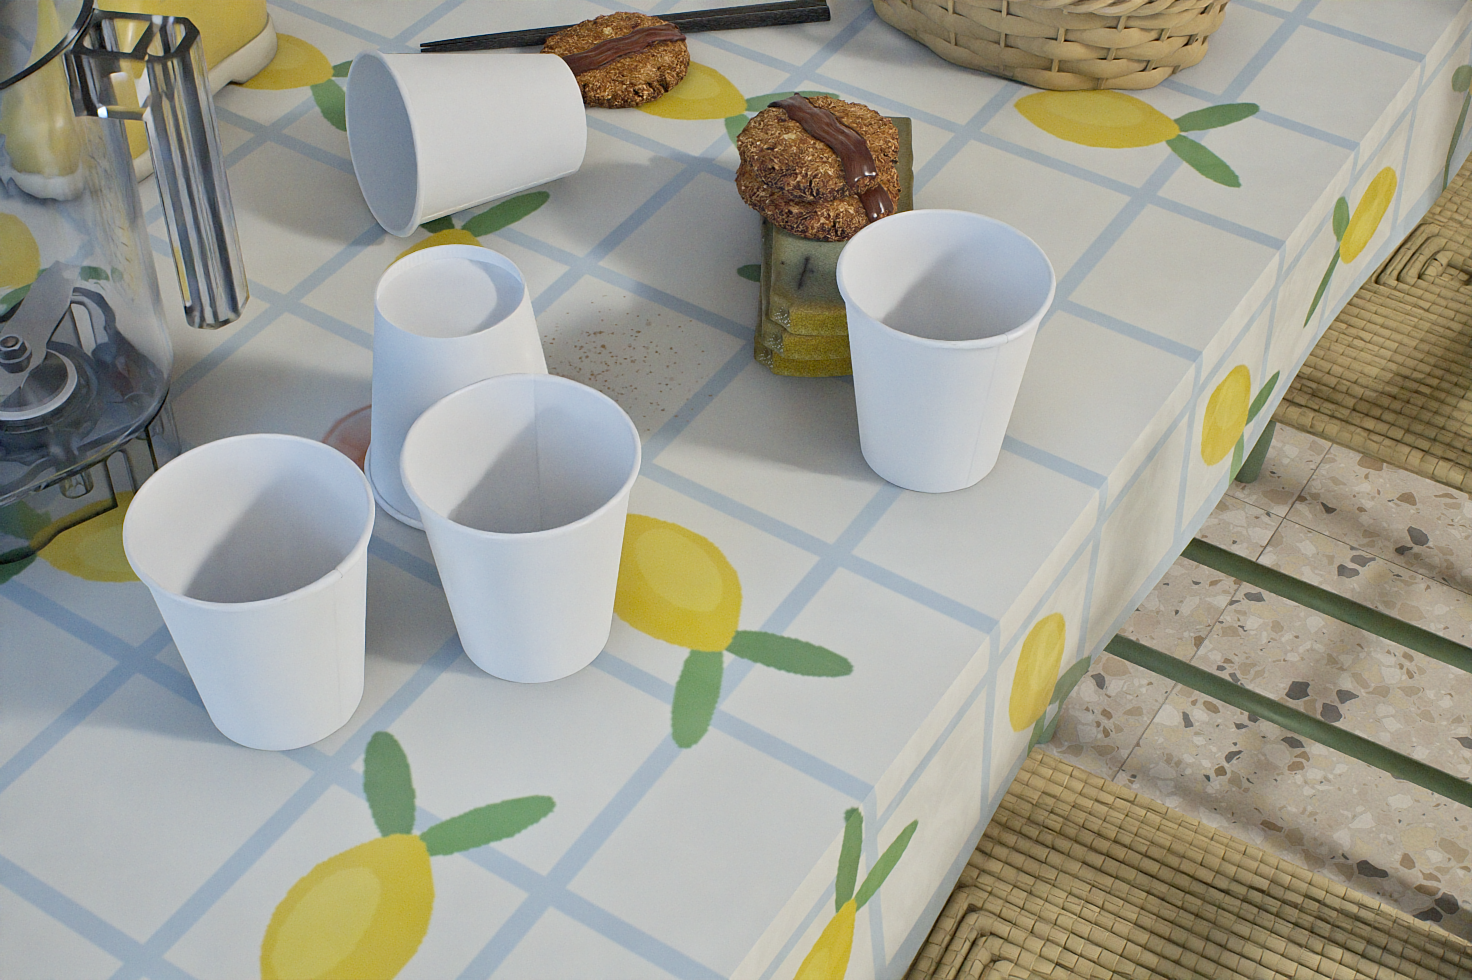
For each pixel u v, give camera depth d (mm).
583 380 962
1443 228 1560
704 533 893
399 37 1166
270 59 1143
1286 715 1618
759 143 976
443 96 994
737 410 949
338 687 796
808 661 842
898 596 868
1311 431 1428
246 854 772
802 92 1132
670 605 863
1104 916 1123
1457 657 1490
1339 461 2038
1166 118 1118
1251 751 1780
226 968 737
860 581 874
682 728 817
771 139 975
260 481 805
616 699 827
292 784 795
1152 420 949
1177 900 1130
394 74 984
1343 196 1113
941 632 854
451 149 994
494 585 784
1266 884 1142
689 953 744
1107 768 1766
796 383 962
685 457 926
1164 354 980
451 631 852
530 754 807
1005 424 902
